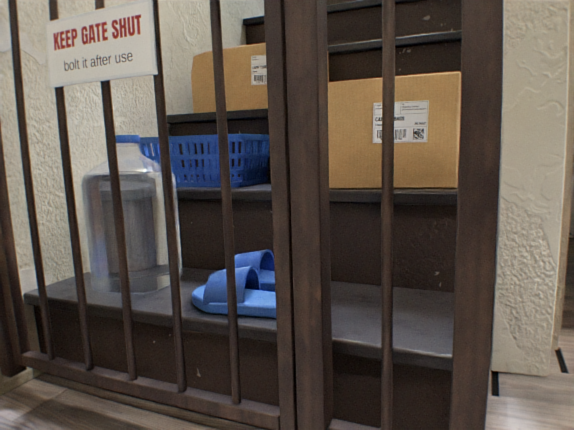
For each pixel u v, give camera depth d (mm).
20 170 896
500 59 440
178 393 694
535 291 854
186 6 1374
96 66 648
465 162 469
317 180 537
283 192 566
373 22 1523
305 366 586
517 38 796
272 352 715
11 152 876
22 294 909
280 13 529
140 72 620
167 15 1294
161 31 1273
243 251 999
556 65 778
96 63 648
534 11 777
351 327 682
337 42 1581
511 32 798
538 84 795
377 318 715
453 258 822
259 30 1688
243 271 754
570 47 883
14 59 725
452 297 802
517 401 797
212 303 751
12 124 875
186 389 702
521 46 796
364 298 809
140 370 837
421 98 822
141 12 603
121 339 843
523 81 804
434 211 822
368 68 1311
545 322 855
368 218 873
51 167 963
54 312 907
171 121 1289
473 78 453
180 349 686
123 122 1152
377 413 660
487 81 448
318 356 576
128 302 716
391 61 495
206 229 1029
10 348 853
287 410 618
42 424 769
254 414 641
